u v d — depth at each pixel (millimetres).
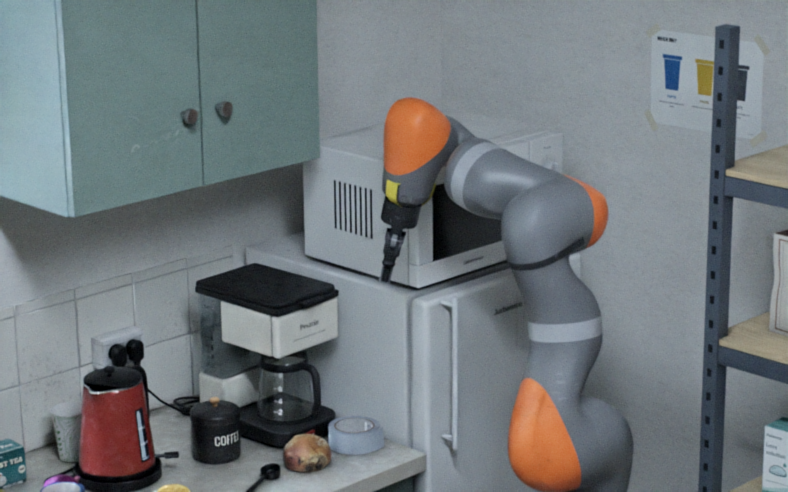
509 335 4239
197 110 3869
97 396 3887
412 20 4704
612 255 4535
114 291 4220
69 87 3641
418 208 3859
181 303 4361
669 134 4338
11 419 4095
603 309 4592
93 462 3933
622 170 4458
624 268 4517
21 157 3792
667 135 4342
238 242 4452
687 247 4370
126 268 4238
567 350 3533
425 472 4147
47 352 4126
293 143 4069
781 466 3852
